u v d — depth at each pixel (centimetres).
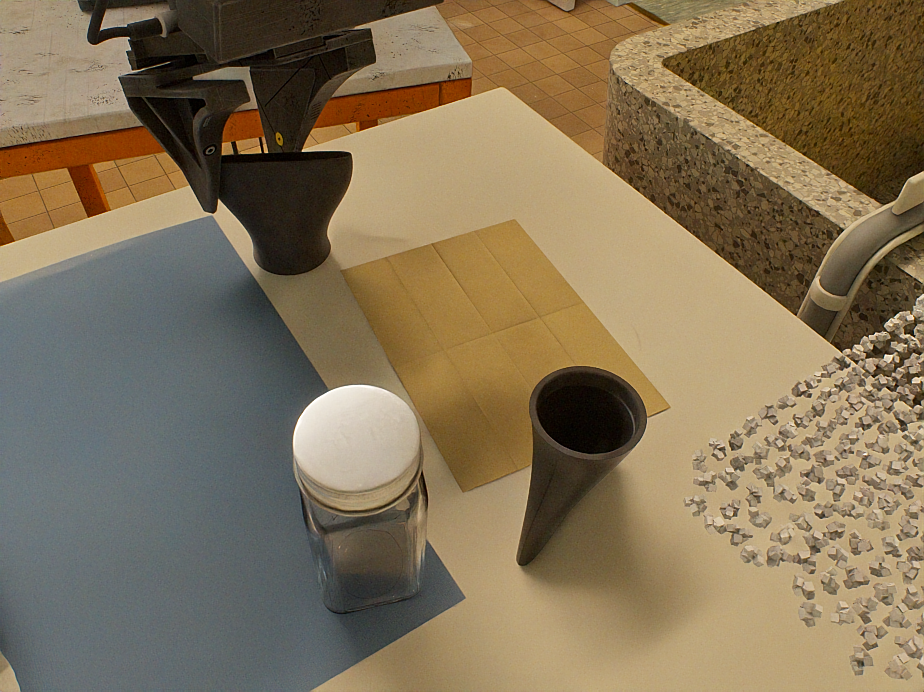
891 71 87.5
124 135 59.6
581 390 34.5
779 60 74.8
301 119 43.2
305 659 31.8
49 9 69.5
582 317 45.6
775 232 55.9
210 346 43.4
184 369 42.3
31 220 183.5
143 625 32.6
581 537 36.0
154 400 40.8
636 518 36.7
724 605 33.8
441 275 47.9
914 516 21.2
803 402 41.7
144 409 40.4
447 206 52.7
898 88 90.7
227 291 46.3
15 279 46.1
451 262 48.7
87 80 61.0
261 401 40.9
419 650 32.3
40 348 42.3
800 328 45.4
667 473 38.4
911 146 101.8
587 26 257.9
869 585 34.5
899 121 95.8
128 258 46.8
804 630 33.1
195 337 43.8
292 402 40.9
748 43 70.7
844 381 24.3
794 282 56.5
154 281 45.7
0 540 35.1
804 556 20.2
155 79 37.0
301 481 26.3
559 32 254.5
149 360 42.8
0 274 47.3
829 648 32.6
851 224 48.9
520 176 55.2
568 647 32.5
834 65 80.5
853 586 19.8
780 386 42.4
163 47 37.6
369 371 42.6
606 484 37.9
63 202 188.4
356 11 32.6
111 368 42.3
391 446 25.9
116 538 35.4
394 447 25.8
